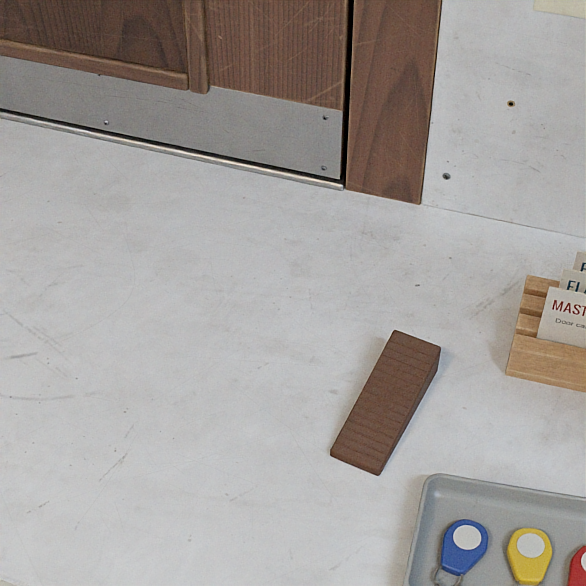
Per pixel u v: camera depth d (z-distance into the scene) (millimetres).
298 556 695
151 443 772
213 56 936
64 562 695
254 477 746
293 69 914
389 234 931
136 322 864
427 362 786
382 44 867
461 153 907
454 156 912
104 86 1003
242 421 785
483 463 745
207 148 1005
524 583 660
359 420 764
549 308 770
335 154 955
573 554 677
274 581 680
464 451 754
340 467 749
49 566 693
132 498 735
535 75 834
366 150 941
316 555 695
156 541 707
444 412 782
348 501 727
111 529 716
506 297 868
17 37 1001
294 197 973
